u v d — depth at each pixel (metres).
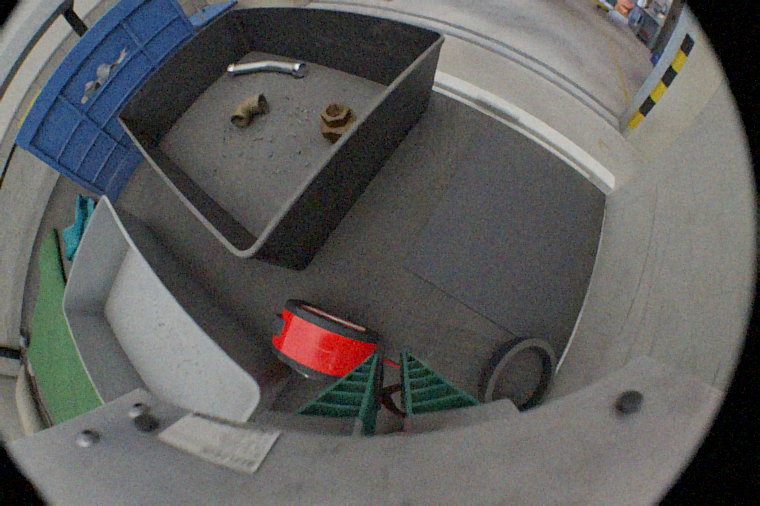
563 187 0.241
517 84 1.079
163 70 0.288
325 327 0.163
